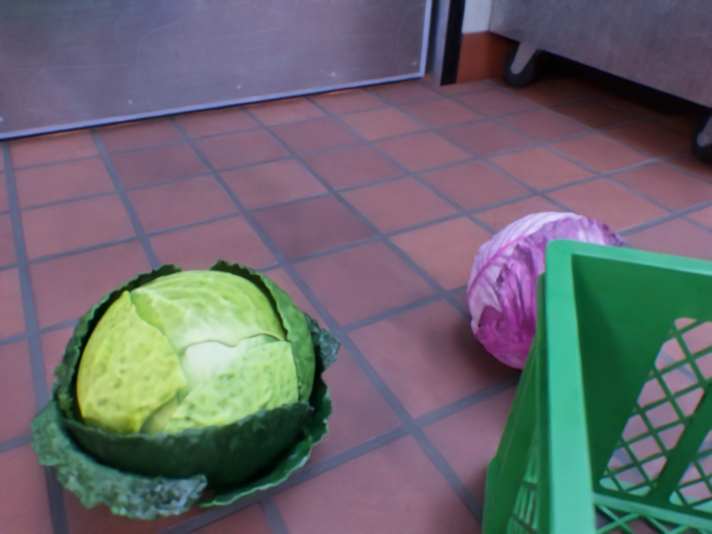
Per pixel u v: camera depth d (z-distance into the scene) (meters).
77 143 1.065
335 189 0.945
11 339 0.632
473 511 0.480
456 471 0.511
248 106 1.251
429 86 1.401
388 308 0.696
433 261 0.781
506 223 0.871
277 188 0.942
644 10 1.030
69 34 1.004
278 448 0.424
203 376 0.399
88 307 0.681
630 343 0.395
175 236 0.814
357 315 0.683
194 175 0.972
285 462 0.423
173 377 0.390
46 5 0.966
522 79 1.402
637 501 0.479
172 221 0.847
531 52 1.354
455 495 0.491
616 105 1.328
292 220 0.859
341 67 1.295
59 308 0.678
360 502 0.483
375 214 0.882
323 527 0.464
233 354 0.411
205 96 1.178
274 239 0.815
